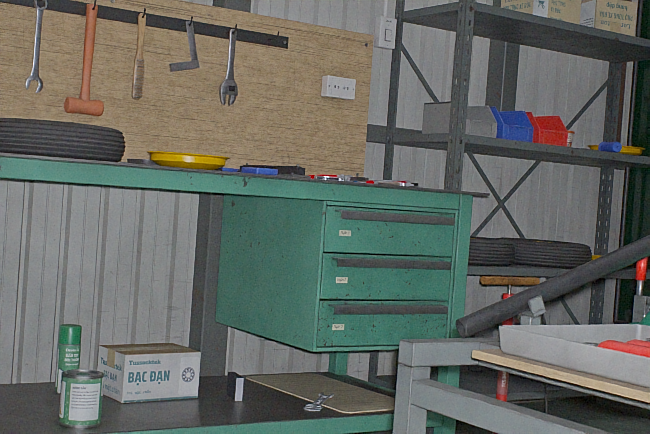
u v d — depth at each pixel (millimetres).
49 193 3266
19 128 2562
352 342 3003
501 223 4346
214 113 3430
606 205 4490
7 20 3043
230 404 3051
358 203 2985
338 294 2966
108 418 2757
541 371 1437
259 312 3188
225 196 3410
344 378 3630
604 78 4608
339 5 3818
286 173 2906
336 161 3705
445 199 3163
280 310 3084
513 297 1663
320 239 2922
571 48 4179
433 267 3107
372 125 3808
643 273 2032
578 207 4568
